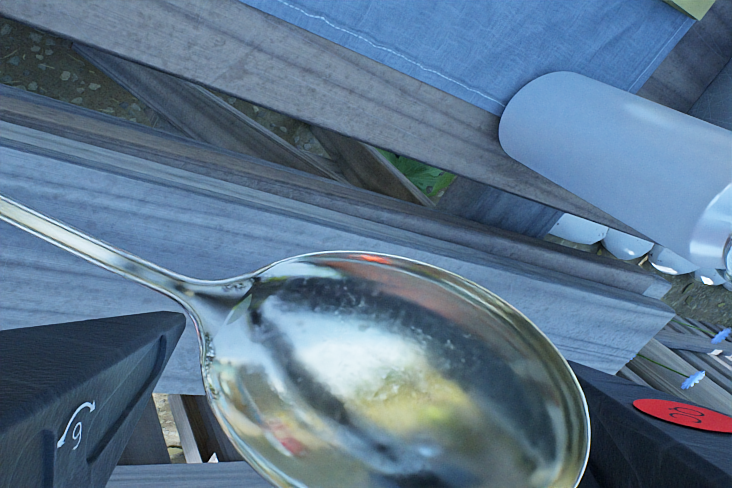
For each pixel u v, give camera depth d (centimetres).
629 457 6.7
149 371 8.3
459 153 36.4
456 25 30.8
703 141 26.1
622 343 50.3
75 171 22.9
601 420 7.5
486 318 8.9
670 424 6.7
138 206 24.9
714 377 165.5
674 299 220.3
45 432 5.3
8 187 22.3
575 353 48.1
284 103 29.8
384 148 34.1
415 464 8.8
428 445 8.9
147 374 8.3
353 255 9.9
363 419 9.5
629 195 27.7
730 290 222.9
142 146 26.1
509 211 45.2
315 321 10.4
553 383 8.1
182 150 27.7
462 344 9.3
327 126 31.6
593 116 30.0
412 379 9.6
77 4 23.7
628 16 34.9
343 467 9.0
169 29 25.6
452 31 31.0
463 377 9.1
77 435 5.9
